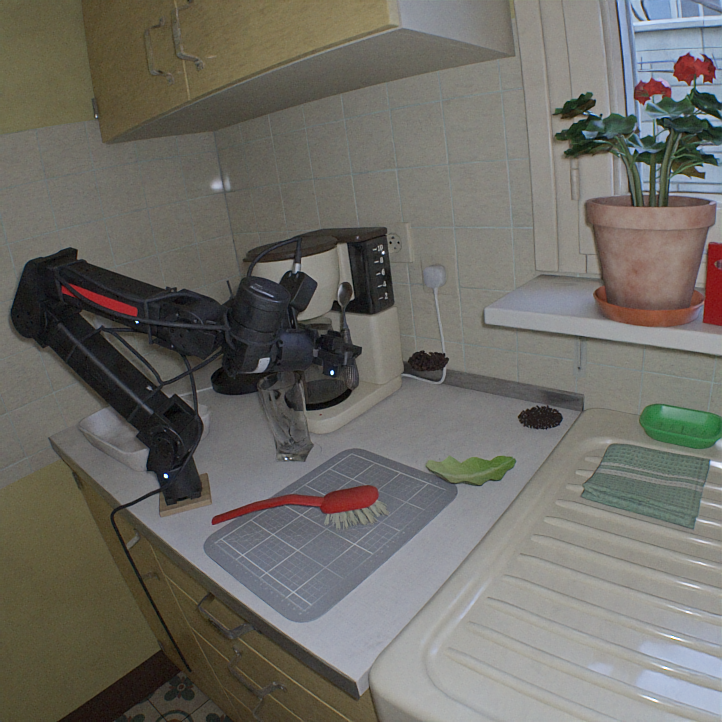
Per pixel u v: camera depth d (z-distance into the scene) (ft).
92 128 3.140
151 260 3.701
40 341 2.106
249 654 2.218
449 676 1.368
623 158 1.720
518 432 2.623
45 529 3.273
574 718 1.160
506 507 2.079
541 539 1.847
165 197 3.695
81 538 3.507
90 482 2.723
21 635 3.127
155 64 2.451
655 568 1.607
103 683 3.699
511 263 2.719
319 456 2.660
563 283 2.390
